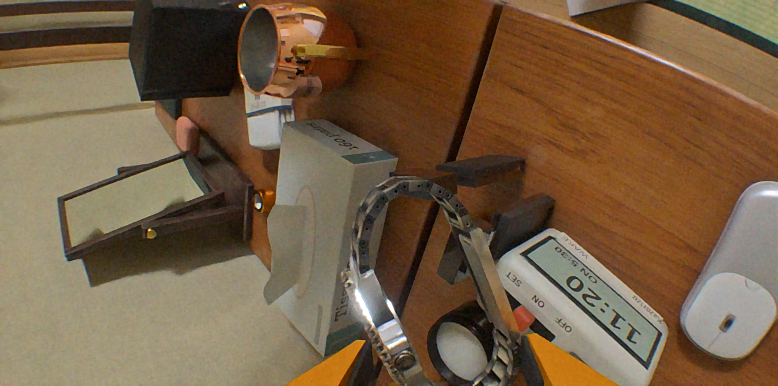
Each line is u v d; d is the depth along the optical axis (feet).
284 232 1.268
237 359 1.489
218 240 2.113
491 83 0.946
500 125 0.948
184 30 1.528
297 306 1.435
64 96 3.224
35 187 1.966
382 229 1.290
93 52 4.462
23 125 2.539
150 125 3.133
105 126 2.908
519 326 0.683
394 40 1.142
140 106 3.435
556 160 0.860
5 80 3.217
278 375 1.480
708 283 0.598
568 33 0.788
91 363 1.215
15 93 3.005
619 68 0.725
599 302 0.677
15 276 1.381
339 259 1.204
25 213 1.748
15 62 3.660
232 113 1.983
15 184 1.915
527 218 0.786
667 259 0.704
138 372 1.272
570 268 0.739
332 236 1.203
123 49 4.759
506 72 0.913
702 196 0.641
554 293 0.671
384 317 0.364
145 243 1.908
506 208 0.757
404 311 1.284
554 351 0.373
